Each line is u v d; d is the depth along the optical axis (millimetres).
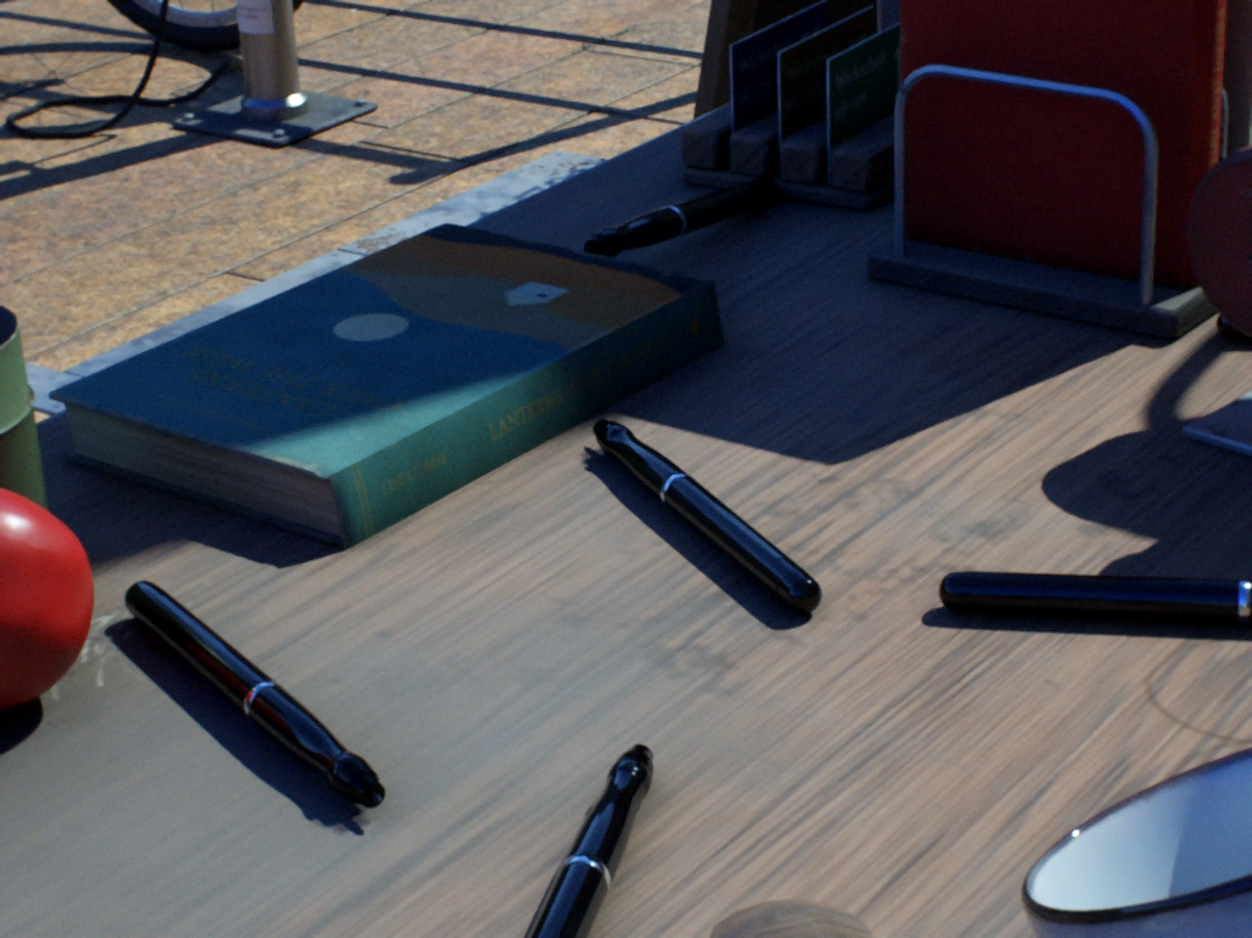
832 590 777
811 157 1095
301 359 899
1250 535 799
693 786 678
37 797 687
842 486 844
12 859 660
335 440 834
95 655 759
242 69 3893
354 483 816
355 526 818
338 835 664
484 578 794
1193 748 685
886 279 1012
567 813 669
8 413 764
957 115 989
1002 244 998
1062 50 953
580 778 684
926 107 996
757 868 642
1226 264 850
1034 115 969
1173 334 944
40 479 787
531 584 789
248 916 632
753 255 1050
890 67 1130
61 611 709
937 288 999
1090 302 960
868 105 1119
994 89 976
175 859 657
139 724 721
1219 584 743
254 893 641
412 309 940
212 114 3897
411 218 3437
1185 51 925
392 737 708
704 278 1028
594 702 721
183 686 740
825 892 631
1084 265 980
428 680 737
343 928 626
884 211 1093
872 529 814
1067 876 514
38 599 704
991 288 984
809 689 723
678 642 751
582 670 738
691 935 617
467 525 829
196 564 812
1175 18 922
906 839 651
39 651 706
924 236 1018
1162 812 529
